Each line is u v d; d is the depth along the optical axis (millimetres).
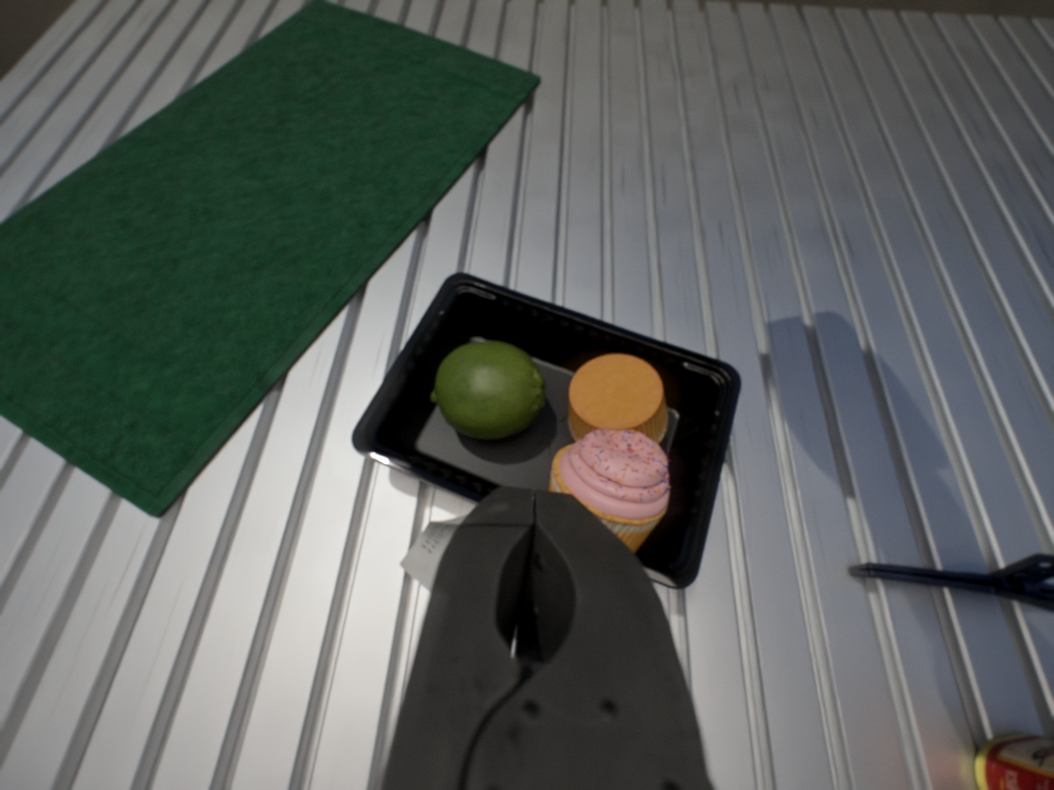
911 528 289
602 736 90
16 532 280
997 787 223
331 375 332
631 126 454
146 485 290
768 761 239
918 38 528
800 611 267
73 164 420
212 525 284
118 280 359
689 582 232
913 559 281
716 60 505
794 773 235
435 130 441
